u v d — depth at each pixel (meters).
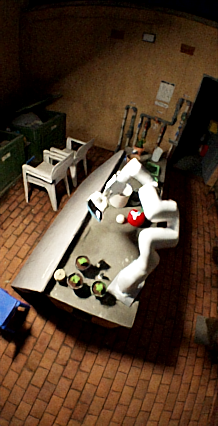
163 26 1.773
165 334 1.506
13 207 2.361
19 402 0.867
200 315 1.662
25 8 1.866
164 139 3.194
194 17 1.477
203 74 2.110
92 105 3.183
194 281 1.962
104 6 1.740
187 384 1.122
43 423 0.765
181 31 1.740
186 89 2.396
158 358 1.330
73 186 2.831
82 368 1.212
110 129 3.445
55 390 1.025
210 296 1.832
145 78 2.507
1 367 1.062
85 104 3.210
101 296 0.940
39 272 1.178
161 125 3.020
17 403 0.854
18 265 1.814
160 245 0.653
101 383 1.129
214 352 1.350
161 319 1.618
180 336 1.494
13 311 1.204
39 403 0.904
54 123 3.048
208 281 1.974
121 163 2.050
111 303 0.994
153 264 0.666
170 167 3.706
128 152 2.263
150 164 2.113
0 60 2.320
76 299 0.983
